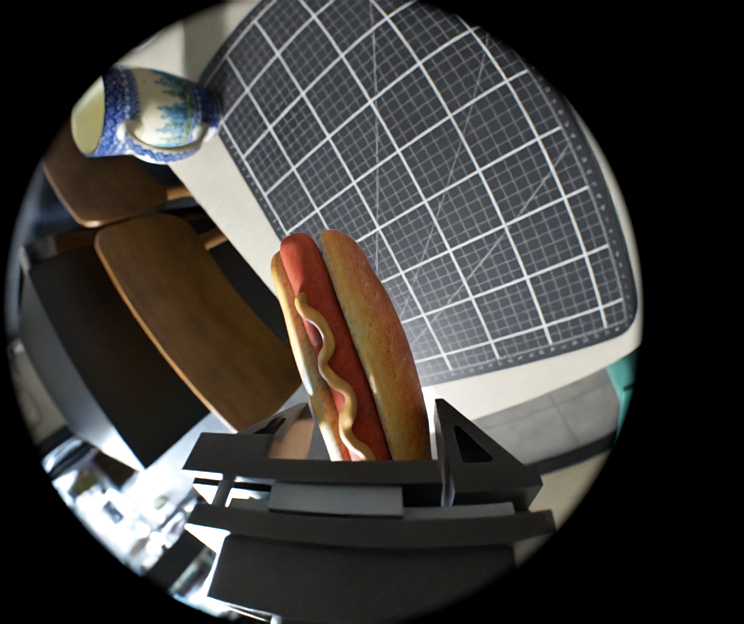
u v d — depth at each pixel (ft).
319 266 0.402
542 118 0.584
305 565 0.212
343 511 0.243
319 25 0.715
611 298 0.657
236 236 1.206
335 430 0.432
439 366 0.996
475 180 0.719
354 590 0.190
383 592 0.185
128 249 1.573
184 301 1.713
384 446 0.407
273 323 3.119
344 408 0.398
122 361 1.831
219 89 0.946
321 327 0.384
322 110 0.825
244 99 0.921
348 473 0.266
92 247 1.821
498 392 0.938
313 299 0.398
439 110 0.688
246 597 0.194
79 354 1.618
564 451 3.276
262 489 0.300
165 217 1.774
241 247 1.218
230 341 1.778
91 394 1.627
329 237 0.396
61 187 1.503
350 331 0.398
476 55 0.589
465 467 0.320
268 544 0.232
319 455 5.803
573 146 0.573
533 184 0.657
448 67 0.633
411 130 0.741
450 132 0.699
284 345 1.963
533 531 0.183
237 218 1.163
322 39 0.732
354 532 0.219
